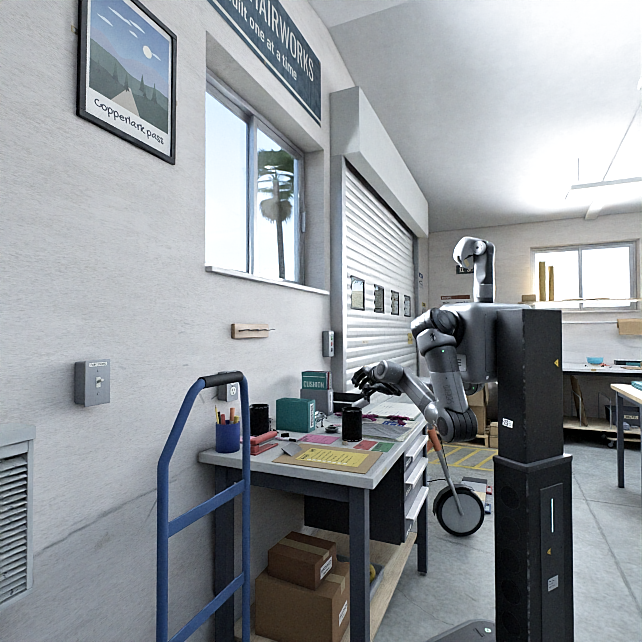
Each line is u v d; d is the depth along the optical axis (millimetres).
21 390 923
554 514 1144
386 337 3666
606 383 5134
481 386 1595
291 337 2108
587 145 3701
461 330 1229
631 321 4873
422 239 5642
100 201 1110
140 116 1227
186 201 1414
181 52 1399
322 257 2517
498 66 2829
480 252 1316
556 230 5378
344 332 2576
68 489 1020
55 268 996
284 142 2346
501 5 2372
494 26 2514
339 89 2776
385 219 3777
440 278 5968
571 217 5283
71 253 1034
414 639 1757
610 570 2254
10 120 908
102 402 1056
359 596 1236
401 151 3935
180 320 1382
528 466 1095
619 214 5103
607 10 2374
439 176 4382
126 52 1183
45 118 978
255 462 1344
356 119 2535
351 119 2548
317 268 2529
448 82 3001
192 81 1448
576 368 4539
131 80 1198
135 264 1214
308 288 2230
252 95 1942
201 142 1488
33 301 949
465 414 1109
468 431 1096
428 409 1219
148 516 1249
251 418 1661
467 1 2357
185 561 1392
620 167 3969
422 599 2017
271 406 1919
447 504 2624
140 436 1224
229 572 1451
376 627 1515
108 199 1133
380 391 1991
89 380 1023
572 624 1181
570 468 1189
